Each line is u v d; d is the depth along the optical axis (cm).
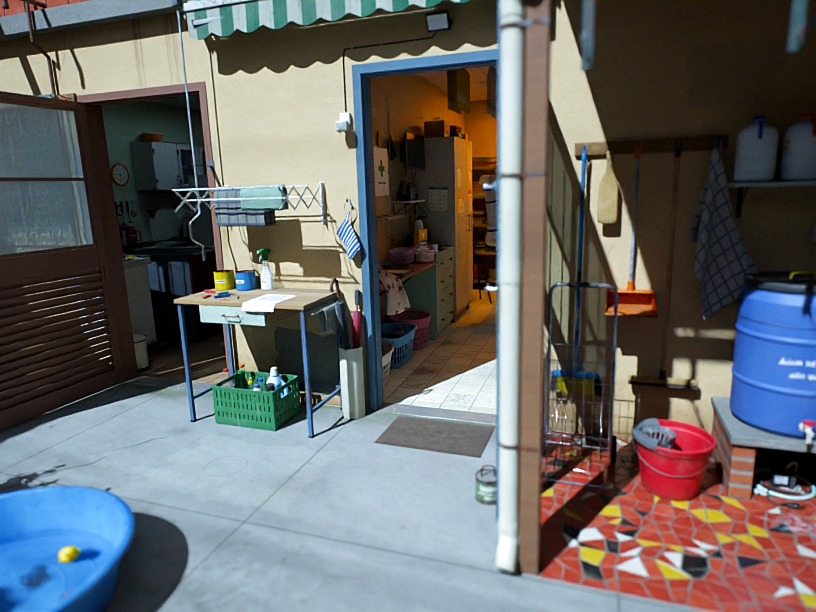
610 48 273.7
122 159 634.9
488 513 244.2
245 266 371.2
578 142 287.3
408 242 555.0
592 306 301.9
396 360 438.8
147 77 366.2
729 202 264.7
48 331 370.6
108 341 412.2
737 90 260.2
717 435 276.6
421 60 304.8
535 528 200.2
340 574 208.5
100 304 421.1
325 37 320.6
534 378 188.9
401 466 287.6
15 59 400.3
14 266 346.2
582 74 280.2
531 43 167.8
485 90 670.9
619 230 289.5
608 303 298.3
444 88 648.8
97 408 378.8
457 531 232.3
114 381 418.1
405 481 272.9
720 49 259.0
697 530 228.2
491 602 192.1
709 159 269.7
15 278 347.1
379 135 469.1
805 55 249.0
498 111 201.0
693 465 241.2
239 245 369.5
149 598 199.2
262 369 383.9
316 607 192.5
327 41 320.7
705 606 187.4
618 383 305.8
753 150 246.5
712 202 265.9
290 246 356.6
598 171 287.0
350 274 346.6
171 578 209.1
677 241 281.6
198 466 294.2
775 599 189.7
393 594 197.4
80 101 388.0
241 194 317.9
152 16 355.7
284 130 341.5
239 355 388.0
